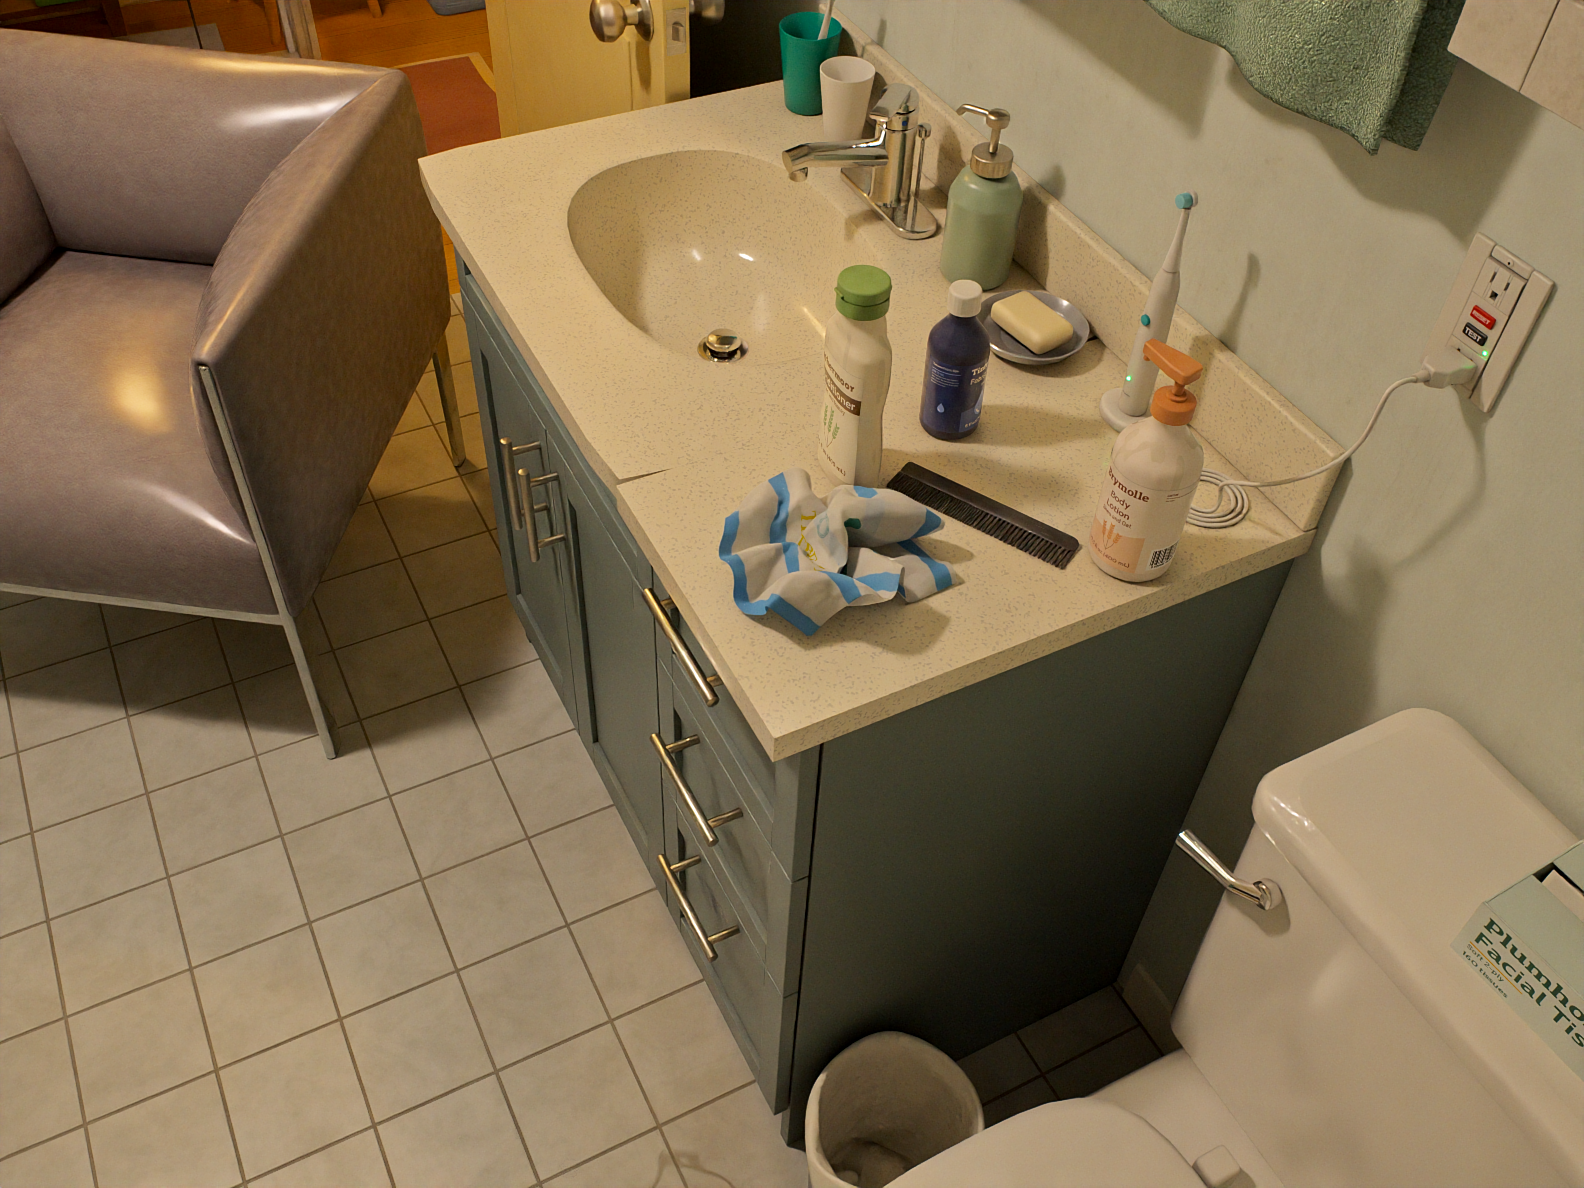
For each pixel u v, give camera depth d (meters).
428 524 2.403
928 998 1.595
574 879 1.941
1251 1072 1.257
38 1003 1.786
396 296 2.032
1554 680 1.077
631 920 1.902
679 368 1.374
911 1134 1.661
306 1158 1.668
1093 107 1.355
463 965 1.846
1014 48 1.438
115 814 1.982
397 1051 1.763
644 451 1.289
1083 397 1.369
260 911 1.888
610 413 1.323
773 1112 1.615
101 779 2.022
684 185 1.687
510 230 1.526
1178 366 1.071
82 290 1.991
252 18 3.643
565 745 2.097
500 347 1.650
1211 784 1.532
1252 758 1.451
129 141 1.980
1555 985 0.934
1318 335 1.184
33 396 1.833
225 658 2.185
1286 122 1.143
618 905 1.918
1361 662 1.261
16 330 1.920
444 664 2.194
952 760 1.244
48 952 1.835
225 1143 1.676
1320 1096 1.170
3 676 2.143
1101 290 1.402
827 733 1.101
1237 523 1.255
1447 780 1.110
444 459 2.517
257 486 1.681
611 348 1.391
